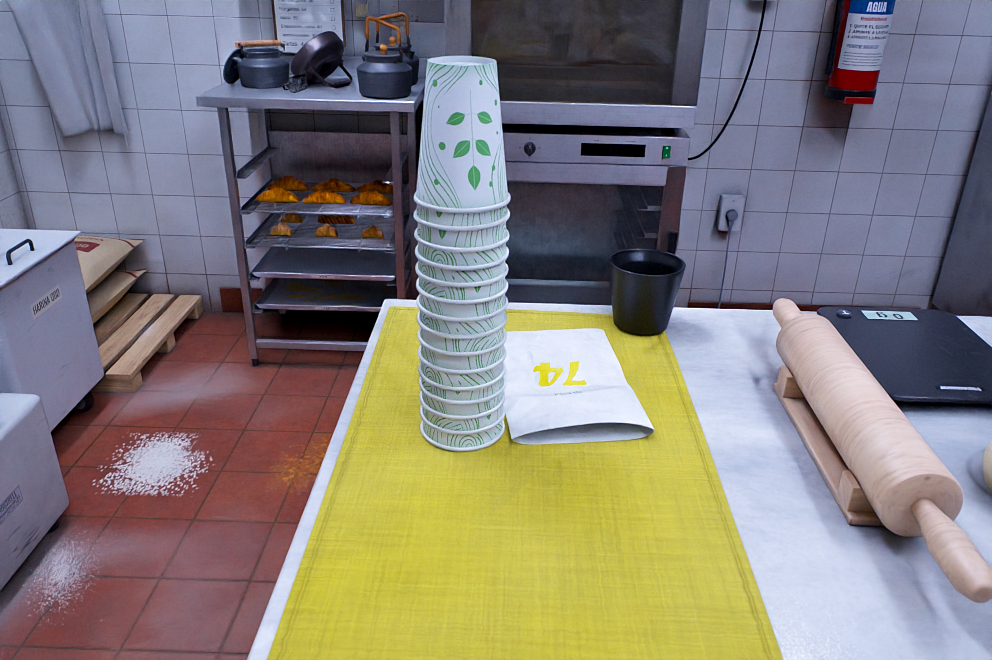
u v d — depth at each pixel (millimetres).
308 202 2517
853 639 543
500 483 688
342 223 2682
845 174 2764
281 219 2675
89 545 1880
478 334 678
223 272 2980
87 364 2288
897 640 543
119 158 2799
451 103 602
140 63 2656
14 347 1949
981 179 2644
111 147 2783
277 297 2679
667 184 2157
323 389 2544
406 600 565
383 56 2237
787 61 2606
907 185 2776
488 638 536
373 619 549
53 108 2629
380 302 2661
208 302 3035
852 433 665
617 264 960
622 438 753
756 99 2661
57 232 2193
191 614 1697
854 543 631
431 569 593
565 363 868
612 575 592
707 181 2786
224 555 1859
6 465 1683
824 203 2811
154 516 1977
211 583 1779
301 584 577
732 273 2934
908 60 2596
